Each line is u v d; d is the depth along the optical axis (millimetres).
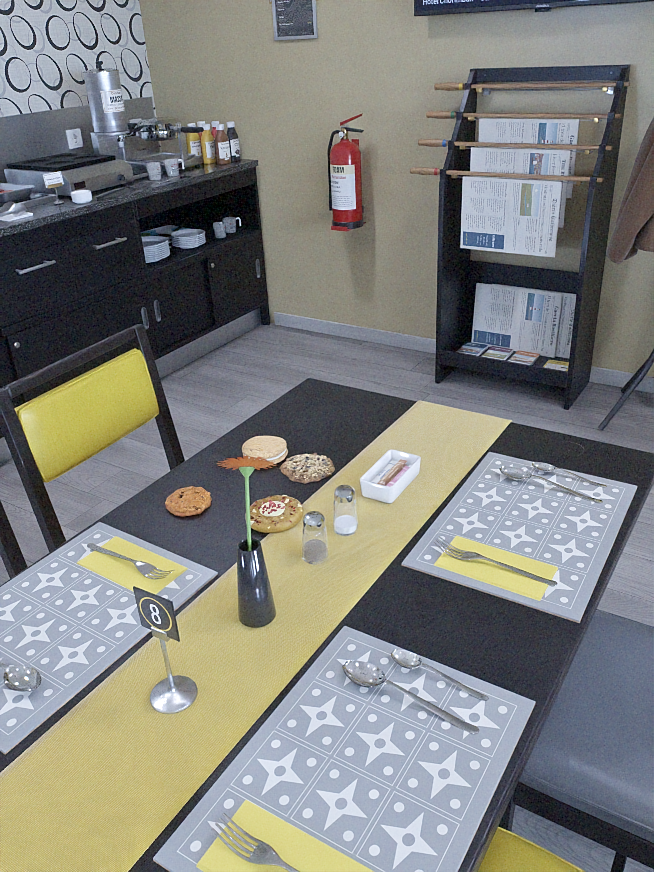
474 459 1415
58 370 1651
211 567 1171
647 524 2446
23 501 2763
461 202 3235
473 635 1014
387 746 860
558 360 3347
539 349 3399
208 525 1272
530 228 2962
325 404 1656
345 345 3948
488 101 3137
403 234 3614
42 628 1062
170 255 3642
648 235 2592
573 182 2805
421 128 3341
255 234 3995
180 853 761
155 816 802
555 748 1184
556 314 3304
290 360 3808
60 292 3022
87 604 1102
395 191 3540
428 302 3700
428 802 796
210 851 758
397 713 900
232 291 3939
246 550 1029
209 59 3781
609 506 1252
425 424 1547
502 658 975
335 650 996
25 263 2858
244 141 3879
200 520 1286
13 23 3321
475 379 3494
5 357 2901
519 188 2917
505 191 2952
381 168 3529
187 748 876
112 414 1774
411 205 3527
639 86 2820
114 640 1034
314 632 1032
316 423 1579
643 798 1107
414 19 3157
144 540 1243
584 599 1058
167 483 1398
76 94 3666
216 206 4104
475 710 898
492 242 3072
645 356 3239
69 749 883
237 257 3913
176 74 3929
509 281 3392
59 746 888
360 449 1473
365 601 1084
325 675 958
